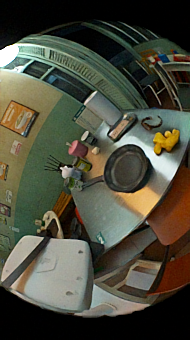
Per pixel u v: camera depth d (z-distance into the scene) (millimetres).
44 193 1458
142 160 324
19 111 796
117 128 527
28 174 1214
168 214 373
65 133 1213
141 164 325
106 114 514
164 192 228
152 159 300
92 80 941
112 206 360
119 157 423
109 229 320
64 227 1918
